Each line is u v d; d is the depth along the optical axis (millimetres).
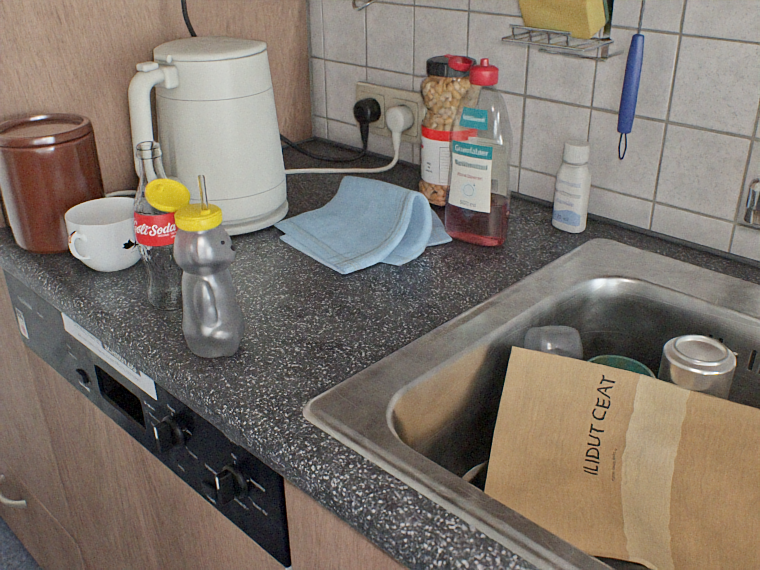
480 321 757
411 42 1124
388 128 1205
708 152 867
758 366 767
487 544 496
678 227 924
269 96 939
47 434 1152
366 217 957
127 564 1079
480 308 778
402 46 1140
